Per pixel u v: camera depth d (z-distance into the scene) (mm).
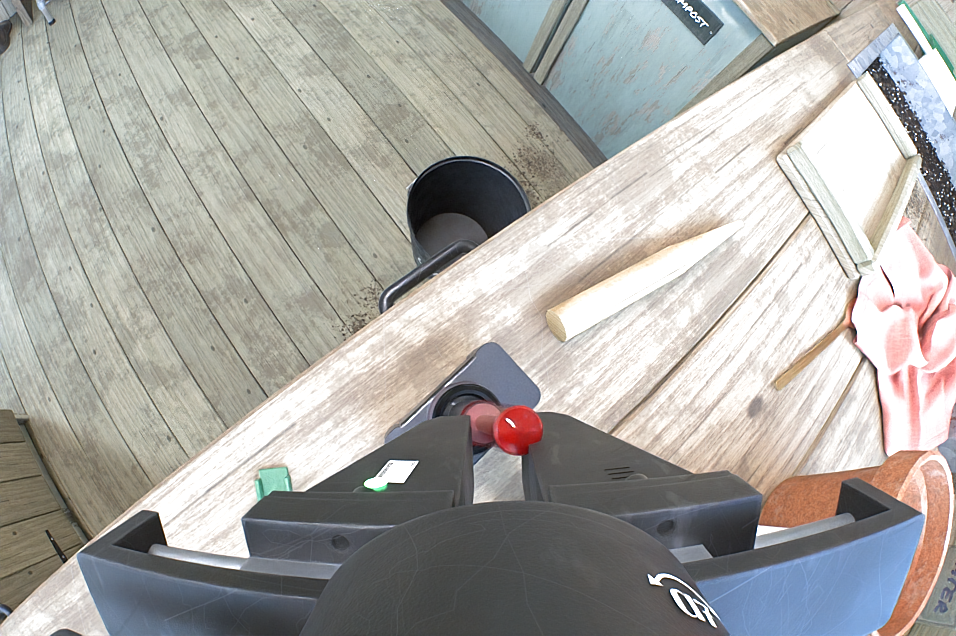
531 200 1242
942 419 289
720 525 62
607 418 231
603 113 1084
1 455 644
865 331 282
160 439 938
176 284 1005
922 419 299
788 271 278
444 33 1286
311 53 1180
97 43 1031
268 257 1067
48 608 147
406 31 1259
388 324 215
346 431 203
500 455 216
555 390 227
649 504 64
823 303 283
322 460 198
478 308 225
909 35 511
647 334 244
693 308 253
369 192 1149
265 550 64
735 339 257
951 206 527
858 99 338
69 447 871
